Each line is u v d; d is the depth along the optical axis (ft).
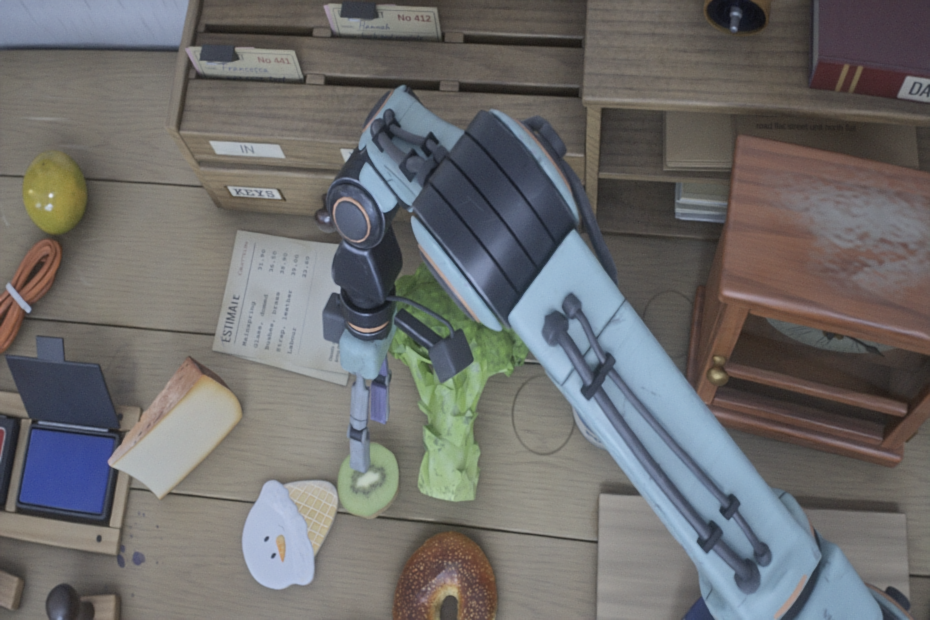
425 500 2.842
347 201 2.131
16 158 3.350
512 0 2.787
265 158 2.859
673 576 2.651
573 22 2.743
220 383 2.759
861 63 2.179
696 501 1.430
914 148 2.559
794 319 2.090
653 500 1.431
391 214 2.186
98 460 2.947
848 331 2.067
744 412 2.680
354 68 2.783
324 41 2.821
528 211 1.330
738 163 2.099
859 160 2.068
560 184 1.349
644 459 1.387
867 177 2.054
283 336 3.034
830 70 2.214
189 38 2.851
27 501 2.938
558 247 1.365
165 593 2.852
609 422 1.401
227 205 3.117
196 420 2.764
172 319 3.102
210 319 3.087
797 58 2.317
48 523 2.927
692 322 2.800
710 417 1.424
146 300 3.132
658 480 1.395
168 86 3.357
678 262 2.961
